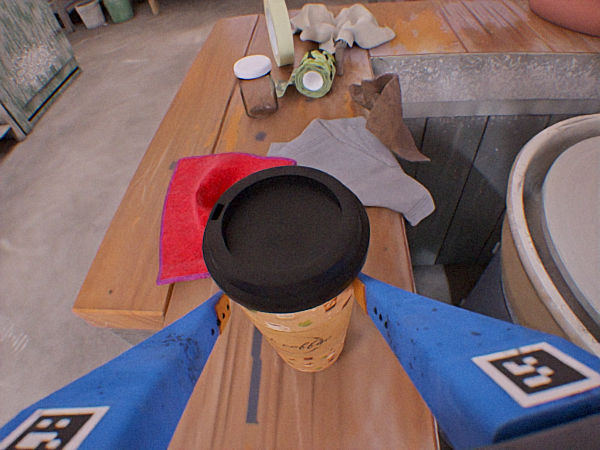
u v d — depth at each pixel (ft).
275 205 0.566
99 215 4.739
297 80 1.630
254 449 0.766
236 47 2.193
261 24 2.410
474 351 0.235
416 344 0.278
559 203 1.231
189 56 7.825
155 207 1.321
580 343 0.896
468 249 3.394
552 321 1.044
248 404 0.834
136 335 1.270
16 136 6.321
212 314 0.451
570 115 2.100
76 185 5.249
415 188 1.219
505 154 2.410
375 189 1.205
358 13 2.061
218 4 10.185
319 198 0.565
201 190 1.215
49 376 3.288
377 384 0.831
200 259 1.119
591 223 1.156
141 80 7.348
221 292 0.536
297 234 0.523
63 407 0.223
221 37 2.341
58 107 7.139
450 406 0.215
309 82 1.677
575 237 1.129
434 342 0.263
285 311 0.466
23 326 3.702
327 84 1.611
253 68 1.416
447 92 2.030
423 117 2.199
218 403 0.843
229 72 1.974
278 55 1.800
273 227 0.537
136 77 7.491
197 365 0.357
